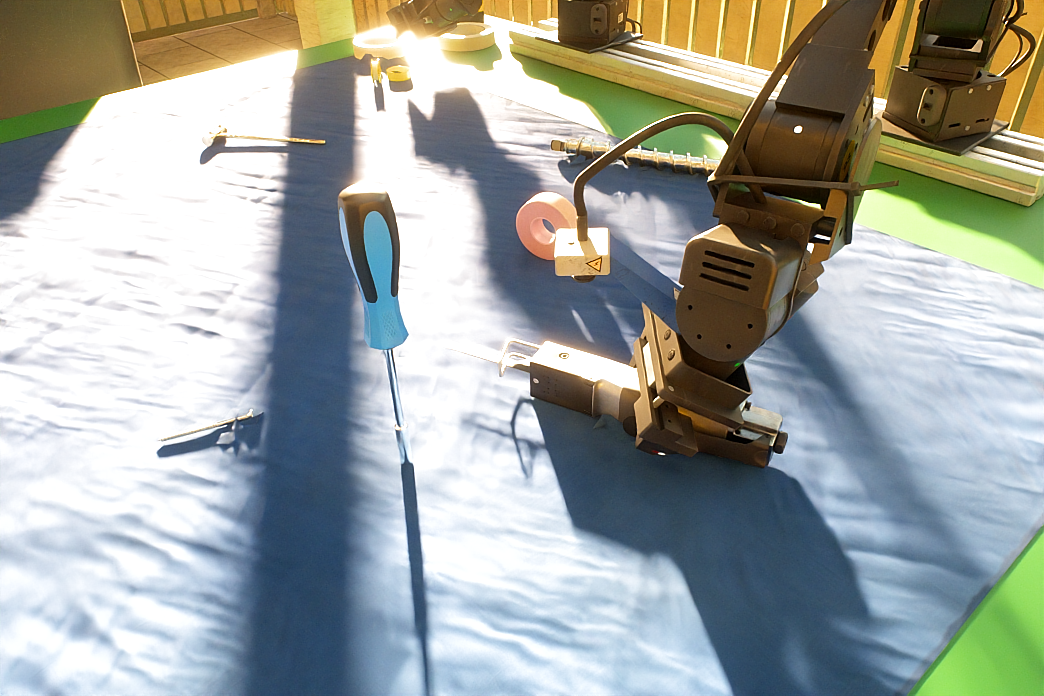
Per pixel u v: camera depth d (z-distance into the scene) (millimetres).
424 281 821
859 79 462
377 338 518
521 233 847
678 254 851
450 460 605
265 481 593
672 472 588
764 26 2594
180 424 649
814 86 471
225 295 811
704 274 463
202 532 554
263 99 1310
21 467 613
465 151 1103
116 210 982
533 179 1020
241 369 707
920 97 971
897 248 847
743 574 512
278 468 604
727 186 488
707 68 1264
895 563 515
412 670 464
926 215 908
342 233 483
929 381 665
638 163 1044
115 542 549
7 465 615
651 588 505
